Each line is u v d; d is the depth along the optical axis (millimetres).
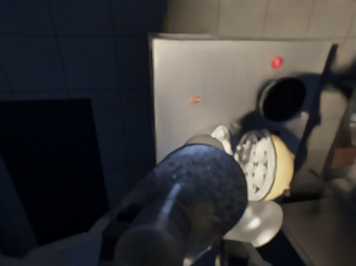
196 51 442
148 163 1623
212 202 102
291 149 608
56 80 1253
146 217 83
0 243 1712
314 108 1667
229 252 92
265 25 1322
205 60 453
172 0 1176
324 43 483
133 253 77
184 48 435
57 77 1247
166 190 105
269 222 648
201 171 102
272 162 414
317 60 499
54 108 1315
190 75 462
